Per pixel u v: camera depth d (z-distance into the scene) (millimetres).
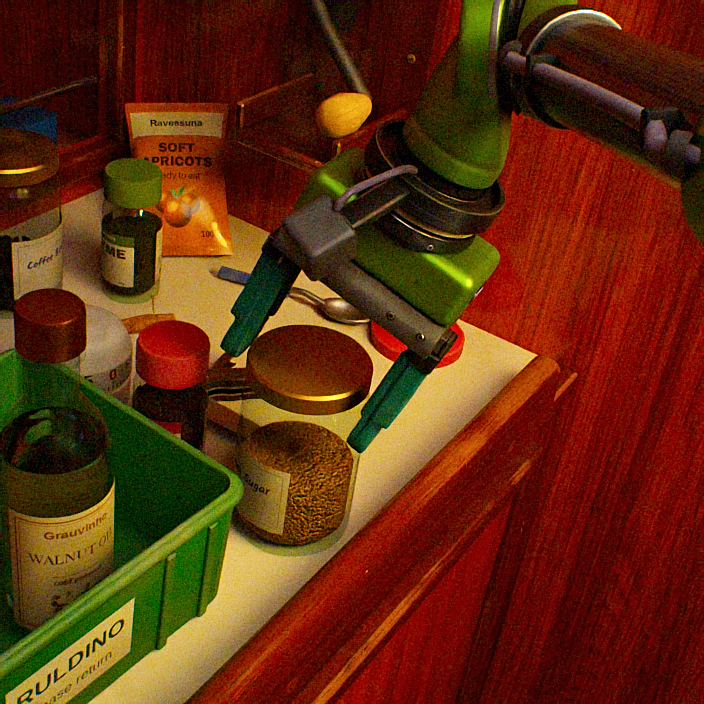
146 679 557
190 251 893
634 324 797
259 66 887
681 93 333
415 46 785
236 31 885
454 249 514
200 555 559
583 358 833
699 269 752
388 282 525
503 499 800
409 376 554
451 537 752
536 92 420
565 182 780
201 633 586
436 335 527
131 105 910
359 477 706
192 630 587
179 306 840
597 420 849
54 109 1041
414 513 632
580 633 951
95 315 702
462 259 519
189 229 890
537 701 1015
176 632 584
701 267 750
